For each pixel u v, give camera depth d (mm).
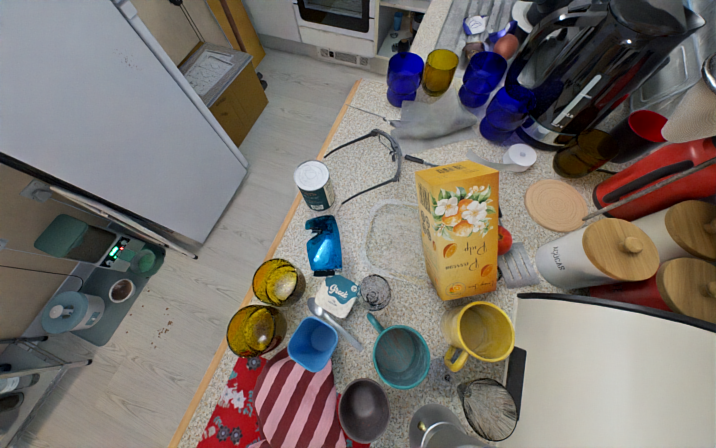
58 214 1229
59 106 721
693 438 258
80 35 715
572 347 342
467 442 274
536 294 411
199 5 1550
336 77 1972
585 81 433
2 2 579
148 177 1029
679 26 353
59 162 759
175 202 1189
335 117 1817
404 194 549
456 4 794
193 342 1284
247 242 1479
